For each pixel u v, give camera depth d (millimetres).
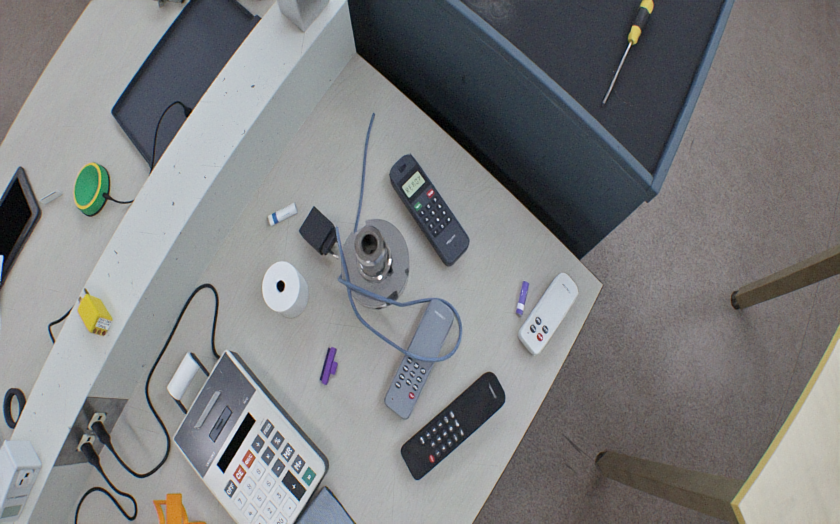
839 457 655
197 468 619
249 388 642
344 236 729
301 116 748
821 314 1469
